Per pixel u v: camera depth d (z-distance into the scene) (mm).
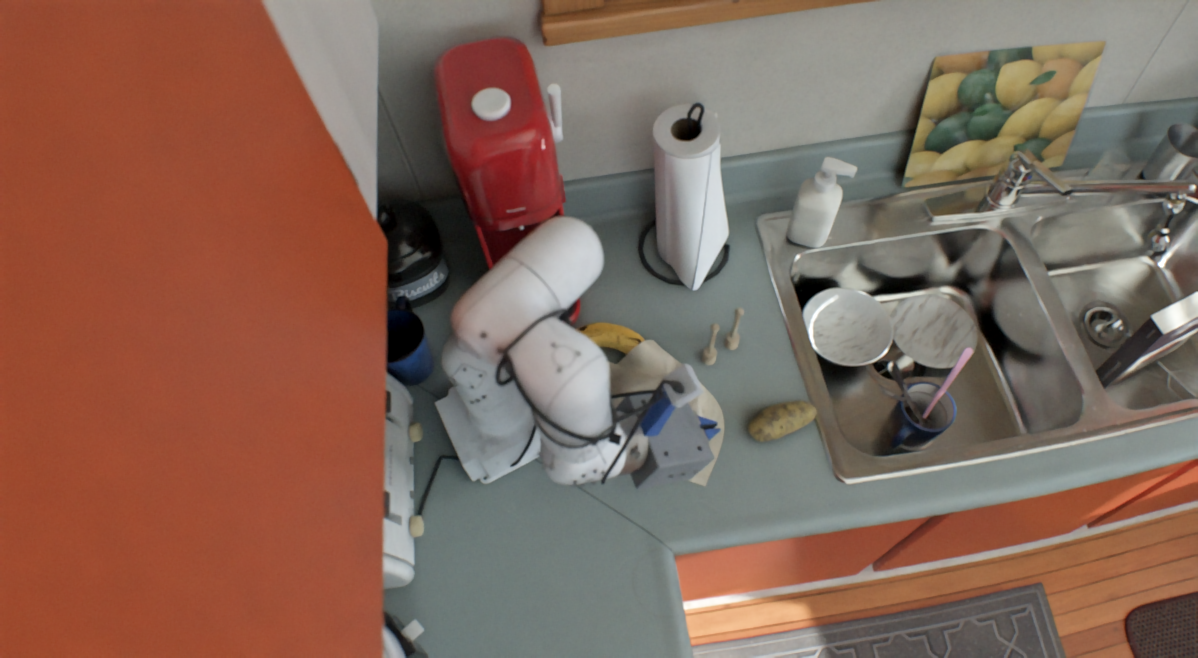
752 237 1257
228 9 431
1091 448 1045
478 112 830
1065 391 1127
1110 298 1354
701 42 1028
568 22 929
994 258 1272
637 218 1290
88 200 275
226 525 347
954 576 1757
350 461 532
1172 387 1258
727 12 947
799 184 1300
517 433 1021
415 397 1139
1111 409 1070
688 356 1151
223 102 410
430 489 1066
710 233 1122
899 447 1236
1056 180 1112
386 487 938
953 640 1680
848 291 1315
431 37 960
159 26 345
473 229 1280
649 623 963
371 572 543
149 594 275
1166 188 1056
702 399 1104
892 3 1016
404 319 1110
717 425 1091
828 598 1749
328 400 506
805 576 1599
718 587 1565
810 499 1032
